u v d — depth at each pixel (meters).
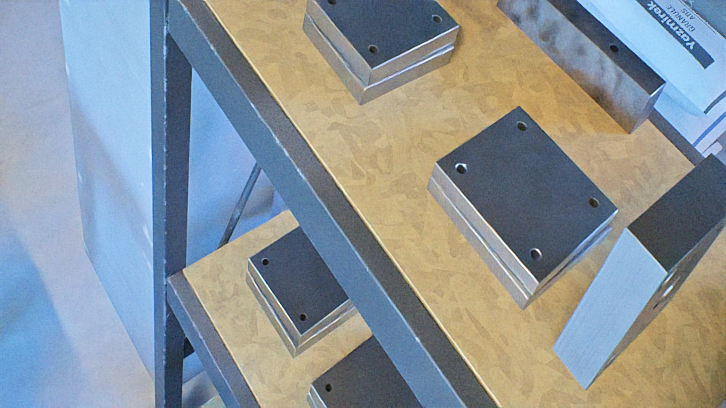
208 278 1.272
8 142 2.057
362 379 1.179
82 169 1.673
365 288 0.733
